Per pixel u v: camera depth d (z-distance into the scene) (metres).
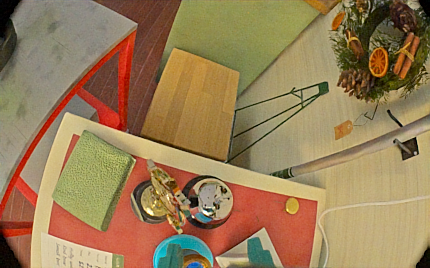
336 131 0.424
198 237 0.297
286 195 0.382
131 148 0.307
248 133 0.972
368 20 0.342
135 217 0.274
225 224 0.320
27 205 0.677
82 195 0.234
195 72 0.749
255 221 0.341
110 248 0.242
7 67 0.247
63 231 0.220
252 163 0.848
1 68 0.235
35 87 0.272
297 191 0.395
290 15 0.675
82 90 0.793
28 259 0.560
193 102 0.703
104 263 0.228
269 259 0.144
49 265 0.185
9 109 0.236
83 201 0.232
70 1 0.353
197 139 0.664
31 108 0.259
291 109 0.706
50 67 0.295
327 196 0.443
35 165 0.535
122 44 0.406
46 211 0.218
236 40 0.842
